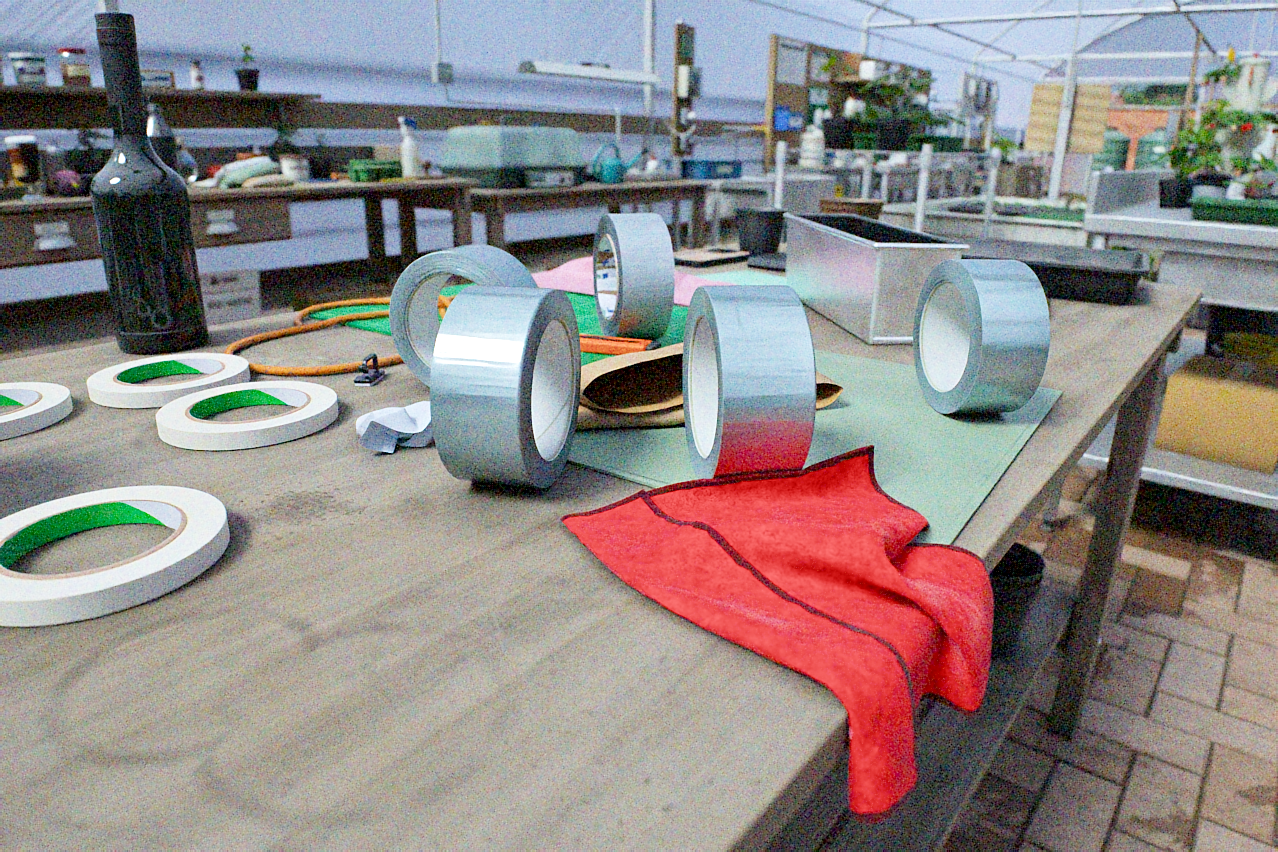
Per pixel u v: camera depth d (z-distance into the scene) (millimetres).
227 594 346
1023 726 1450
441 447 418
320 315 889
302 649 309
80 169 2552
